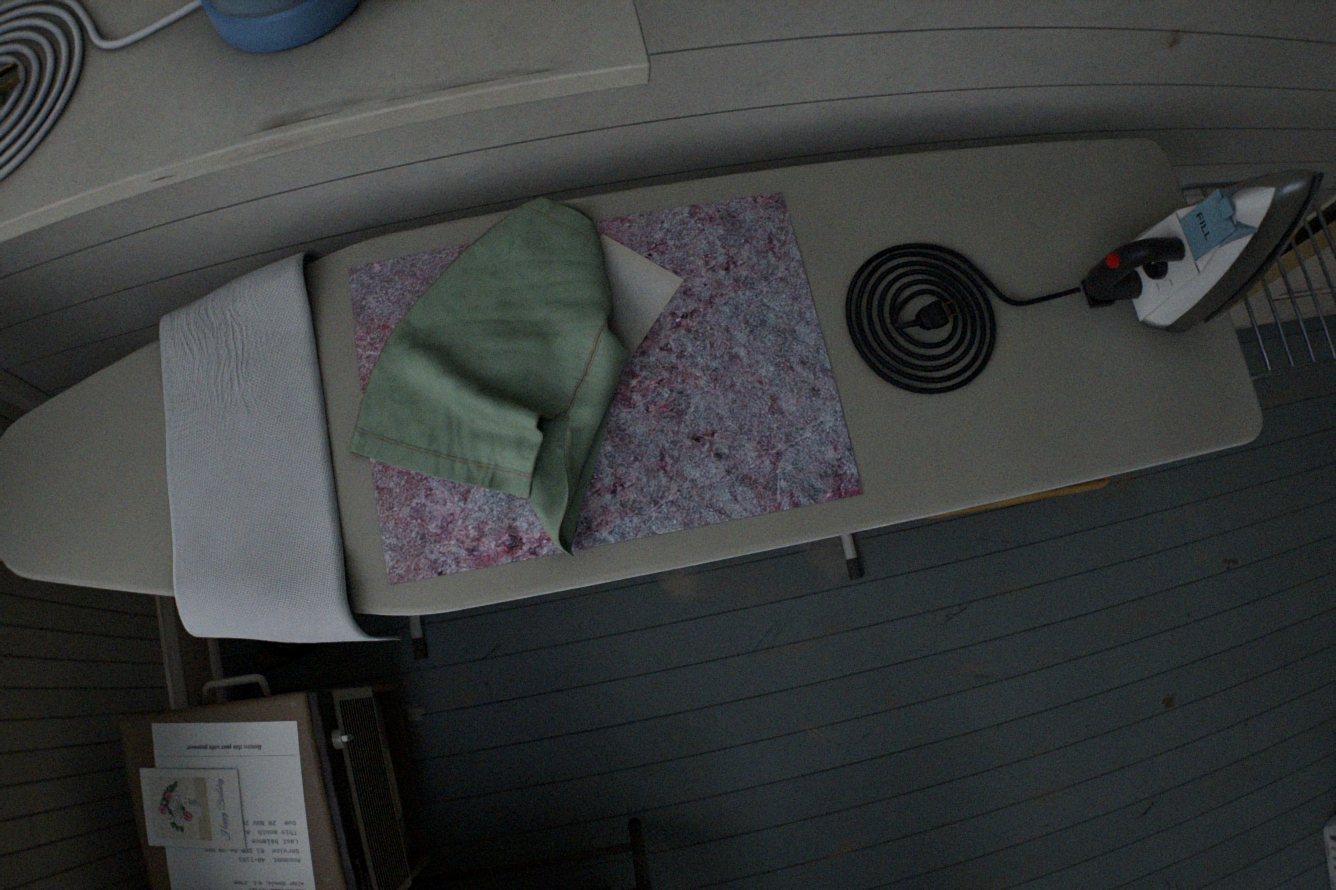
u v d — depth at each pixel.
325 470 0.817
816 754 1.656
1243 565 1.775
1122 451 0.863
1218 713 1.703
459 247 0.871
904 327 0.863
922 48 0.830
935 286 0.887
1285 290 1.600
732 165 1.010
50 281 0.869
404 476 0.821
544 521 0.801
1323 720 1.708
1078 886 1.617
